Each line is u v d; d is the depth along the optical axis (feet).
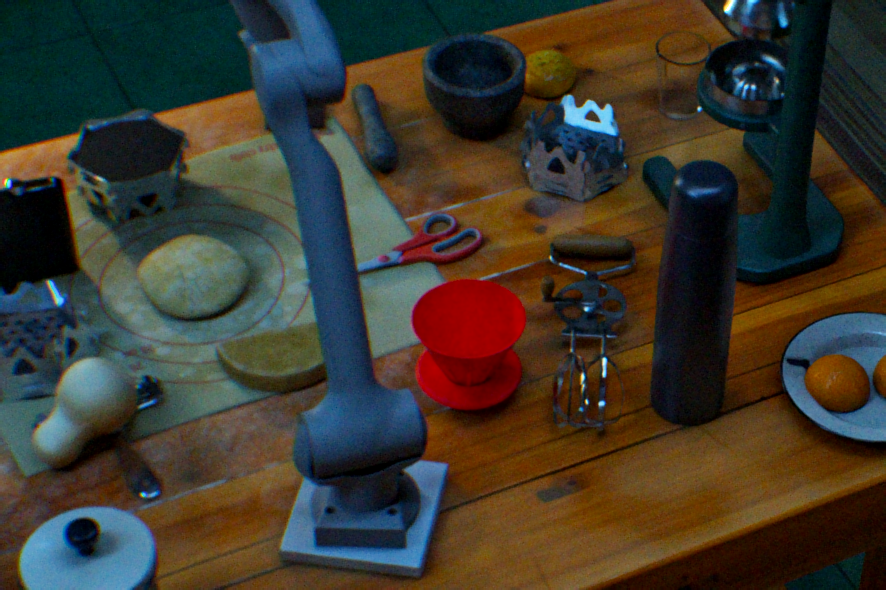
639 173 8.376
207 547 6.822
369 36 13.695
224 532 6.873
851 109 13.624
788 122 7.601
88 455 7.047
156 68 13.242
